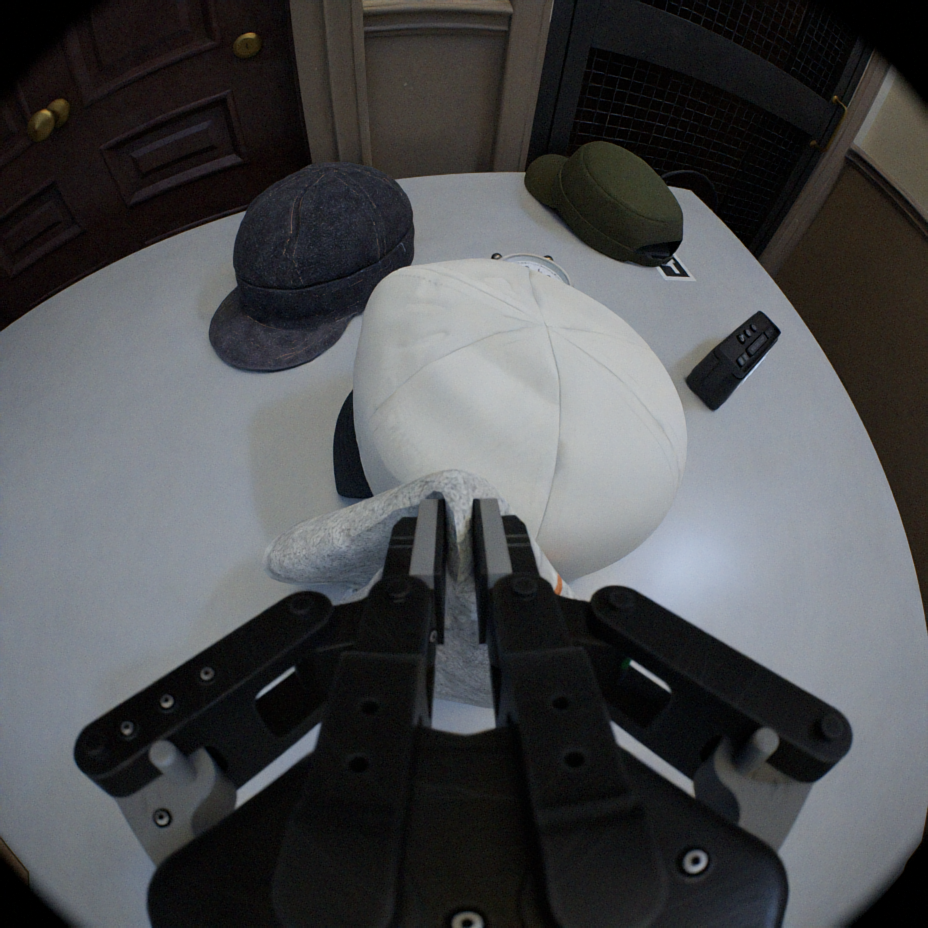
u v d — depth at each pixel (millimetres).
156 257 434
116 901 126
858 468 358
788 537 318
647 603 72
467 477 119
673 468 187
